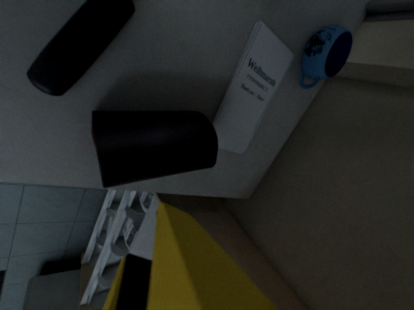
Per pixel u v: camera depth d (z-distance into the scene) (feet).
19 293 4.586
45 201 3.796
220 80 1.137
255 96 1.300
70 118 0.842
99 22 0.609
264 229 2.208
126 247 3.361
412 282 1.288
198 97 1.119
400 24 1.358
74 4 0.673
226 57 1.081
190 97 1.092
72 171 0.962
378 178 1.526
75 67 0.619
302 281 1.800
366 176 1.587
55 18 0.667
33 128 0.792
